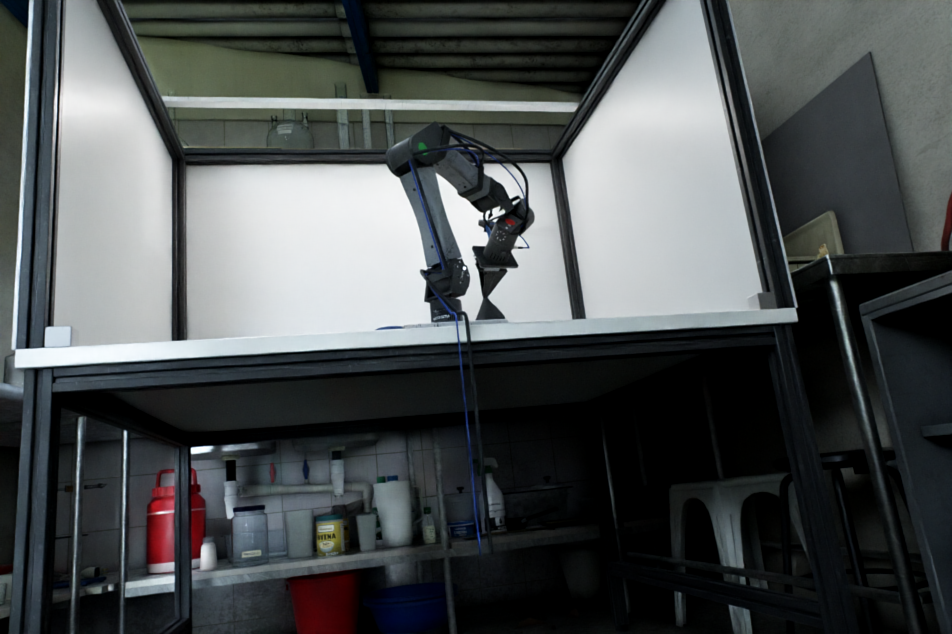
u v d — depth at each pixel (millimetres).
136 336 1786
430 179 1358
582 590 2874
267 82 3432
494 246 1580
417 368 1210
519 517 2838
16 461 2780
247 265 2342
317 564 2308
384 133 3501
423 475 3104
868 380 1942
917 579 1817
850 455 1635
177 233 2294
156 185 2101
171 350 1130
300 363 1183
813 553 1286
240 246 2354
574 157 2509
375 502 2688
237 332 2279
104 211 1575
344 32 3297
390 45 3401
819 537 1268
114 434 2711
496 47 3400
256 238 2372
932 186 1714
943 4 1667
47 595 1041
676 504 2247
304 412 1922
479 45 3392
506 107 2311
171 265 2252
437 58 3513
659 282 1927
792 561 2298
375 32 3294
